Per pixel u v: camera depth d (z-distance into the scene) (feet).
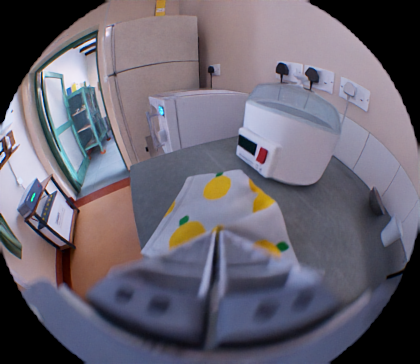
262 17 0.516
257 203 0.565
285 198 0.617
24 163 1.158
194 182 0.684
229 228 0.347
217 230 0.311
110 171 5.619
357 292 0.168
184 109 1.049
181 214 0.560
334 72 0.485
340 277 0.276
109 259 2.724
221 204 0.557
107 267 2.544
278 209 0.466
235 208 0.540
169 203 0.615
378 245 0.265
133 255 2.915
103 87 2.491
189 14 1.238
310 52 0.541
